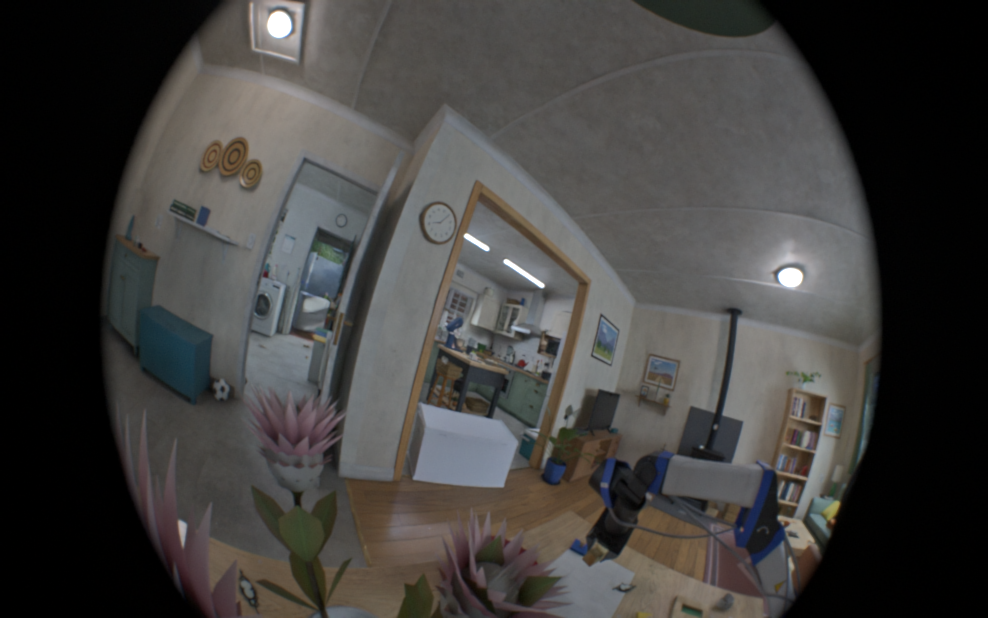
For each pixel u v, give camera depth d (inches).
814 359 43.23
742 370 88.32
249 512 23.43
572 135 55.74
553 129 56.32
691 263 82.31
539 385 180.55
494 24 30.05
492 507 69.75
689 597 9.42
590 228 98.29
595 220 91.04
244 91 31.16
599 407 121.51
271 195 53.00
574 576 15.72
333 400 75.94
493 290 249.43
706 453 81.43
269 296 117.80
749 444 72.47
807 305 40.22
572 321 116.24
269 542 21.51
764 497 4.99
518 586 3.89
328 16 22.59
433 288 67.55
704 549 45.41
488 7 25.98
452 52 39.07
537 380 183.38
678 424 114.16
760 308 72.59
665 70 24.95
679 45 17.73
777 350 69.60
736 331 89.23
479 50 37.62
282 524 3.27
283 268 137.82
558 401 110.86
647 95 33.22
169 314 26.76
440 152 62.40
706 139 32.88
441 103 57.22
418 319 65.93
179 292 31.61
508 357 234.67
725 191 41.33
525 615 3.30
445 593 3.62
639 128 42.89
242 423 44.14
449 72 45.49
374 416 60.55
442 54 39.89
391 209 78.46
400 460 65.72
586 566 17.17
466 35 33.84
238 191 43.85
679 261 86.39
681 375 121.01
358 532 39.08
